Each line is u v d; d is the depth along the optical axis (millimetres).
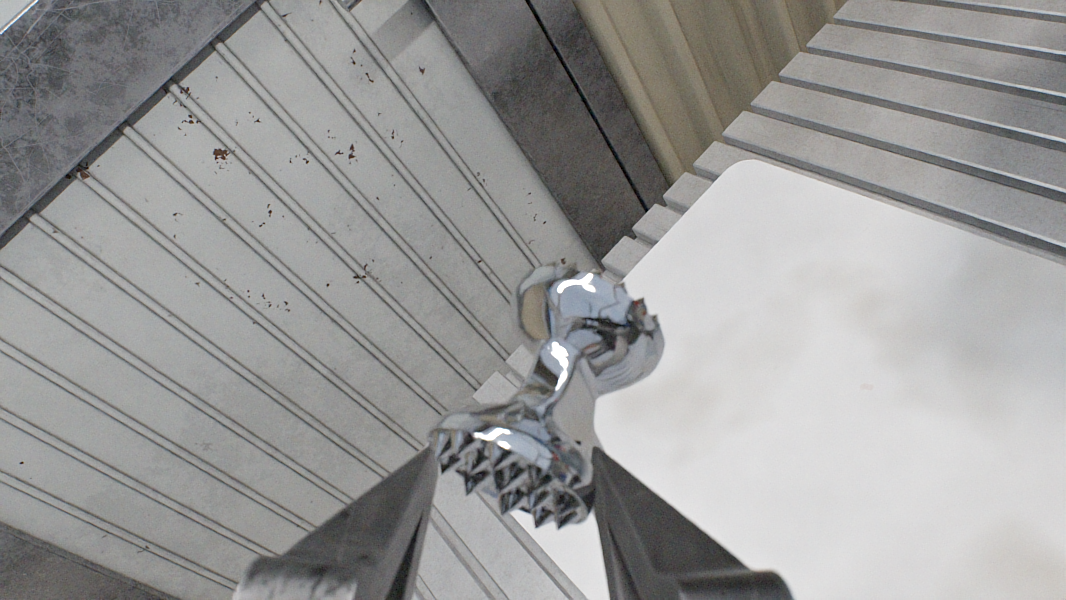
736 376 519
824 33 687
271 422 792
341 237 750
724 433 498
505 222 848
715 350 539
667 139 918
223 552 825
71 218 610
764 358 516
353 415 846
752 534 450
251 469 802
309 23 650
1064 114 516
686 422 516
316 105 683
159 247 658
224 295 705
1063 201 492
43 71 550
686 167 980
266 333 747
